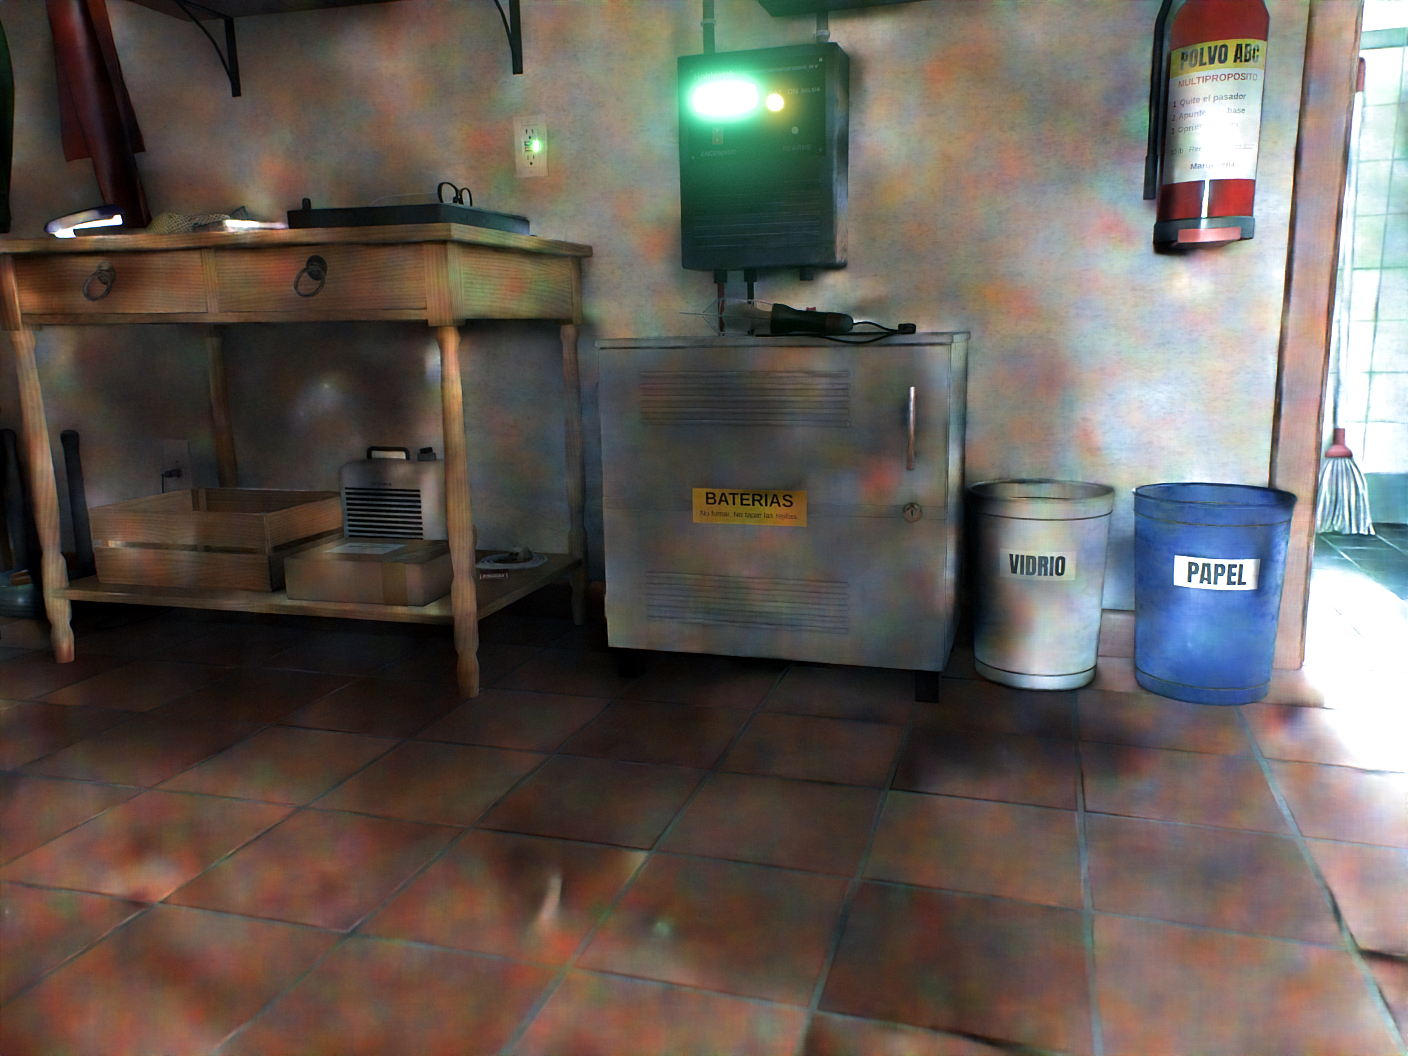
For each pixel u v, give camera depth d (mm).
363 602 1959
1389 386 3281
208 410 2595
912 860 1305
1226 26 1707
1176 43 1761
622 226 2220
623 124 2183
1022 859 1305
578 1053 974
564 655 2140
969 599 2146
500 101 2250
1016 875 1268
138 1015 1047
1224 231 1746
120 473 2702
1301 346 1889
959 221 2029
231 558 2068
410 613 1899
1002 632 1894
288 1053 986
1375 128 3181
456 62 2263
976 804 1452
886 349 1730
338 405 2489
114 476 2709
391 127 2331
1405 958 1109
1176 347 1960
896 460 1755
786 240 2004
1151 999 1041
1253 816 1413
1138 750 1627
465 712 1832
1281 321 1904
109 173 2507
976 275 2037
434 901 1235
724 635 1896
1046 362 2028
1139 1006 1031
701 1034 996
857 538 1797
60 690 1994
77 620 2474
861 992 1054
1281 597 1967
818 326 1872
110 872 1320
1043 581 1840
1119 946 1126
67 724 1822
